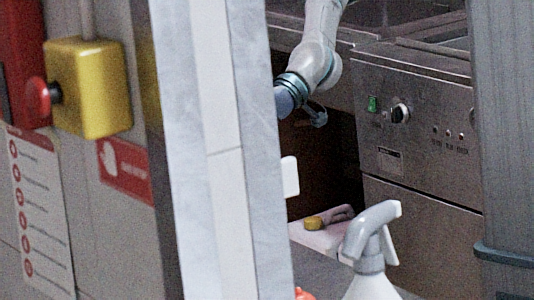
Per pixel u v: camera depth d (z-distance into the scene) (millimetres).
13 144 1754
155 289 1485
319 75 2544
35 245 1750
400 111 3426
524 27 2364
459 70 3271
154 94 1398
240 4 1421
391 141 3507
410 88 3401
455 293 3400
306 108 2563
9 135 1760
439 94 3310
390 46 3569
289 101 2518
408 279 3555
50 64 1463
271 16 4055
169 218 1420
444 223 3386
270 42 4016
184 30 1393
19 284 1833
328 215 4153
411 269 3536
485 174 2477
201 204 1423
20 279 1826
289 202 4362
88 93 1420
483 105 2450
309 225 4116
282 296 1482
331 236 4071
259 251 1462
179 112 1400
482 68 2435
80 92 1418
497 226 2482
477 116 2465
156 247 1464
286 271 1481
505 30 2389
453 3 4106
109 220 1552
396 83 3445
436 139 3352
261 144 1450
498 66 2413
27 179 1735
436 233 3420
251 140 1444
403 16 4316
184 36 1394
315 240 4076
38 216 1726
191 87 1404
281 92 2511
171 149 1400
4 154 1791
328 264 2226
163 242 1442
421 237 3475
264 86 1444
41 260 1742
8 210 1816
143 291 1511
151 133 1419
